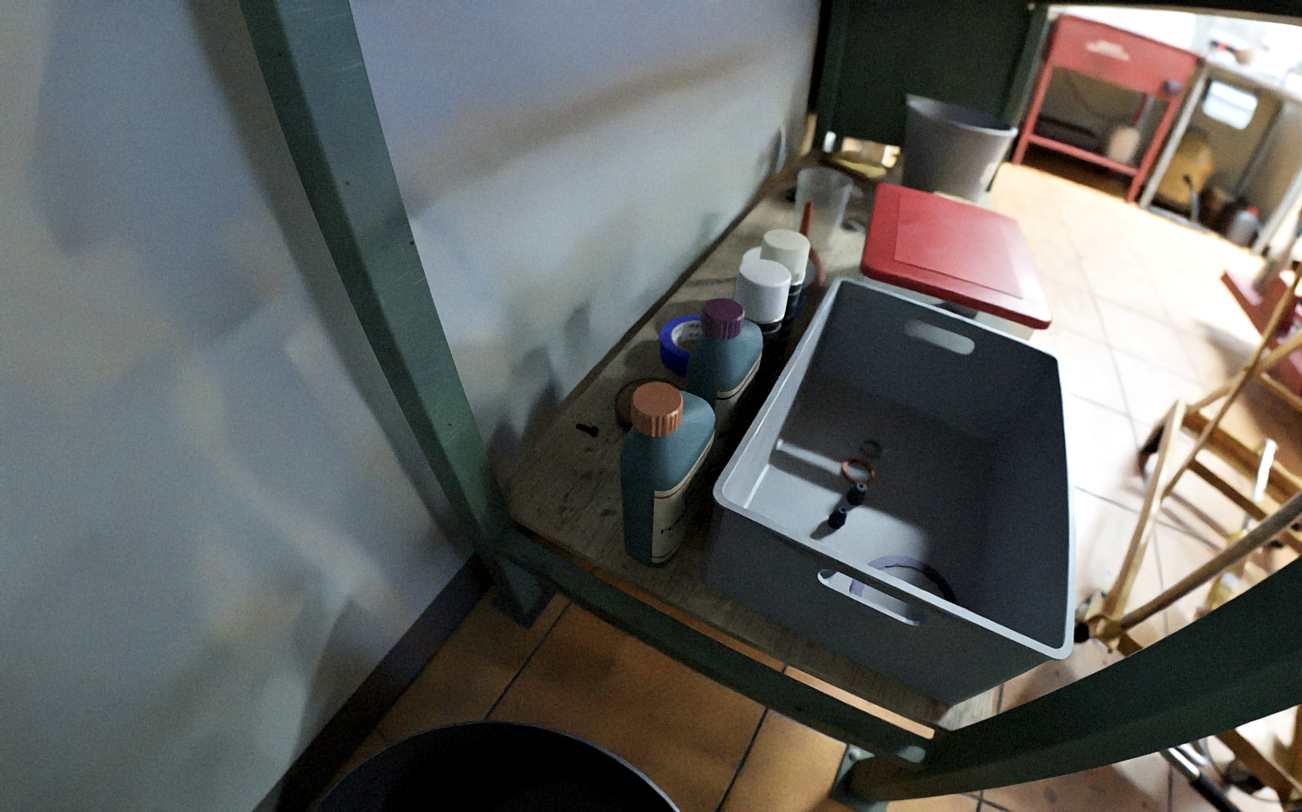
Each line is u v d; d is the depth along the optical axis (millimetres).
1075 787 461
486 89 415
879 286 897
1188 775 296
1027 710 273
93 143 187
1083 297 1299
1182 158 1725
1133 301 1286
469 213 463
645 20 572
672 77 686
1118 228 1721
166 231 242
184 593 321
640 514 452
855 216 1120
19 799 203
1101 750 201
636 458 401
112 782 277
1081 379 1031
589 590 527
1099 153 2032
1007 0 953
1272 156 1500
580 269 675
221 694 372
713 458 566
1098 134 2171
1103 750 200
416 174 392
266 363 337
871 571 331
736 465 409
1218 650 140
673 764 572
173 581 310
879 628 371
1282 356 443
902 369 633
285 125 243
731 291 895
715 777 556
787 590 415
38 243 180
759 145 1162
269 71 218
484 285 522
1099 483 811
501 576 637
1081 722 213
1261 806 344
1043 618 312
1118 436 891
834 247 1010
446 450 436
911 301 569
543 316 641
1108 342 1134
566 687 654
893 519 537
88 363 224
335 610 484
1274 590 122
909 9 1116
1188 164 1712
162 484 287
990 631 289
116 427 249
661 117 705
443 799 406
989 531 506
